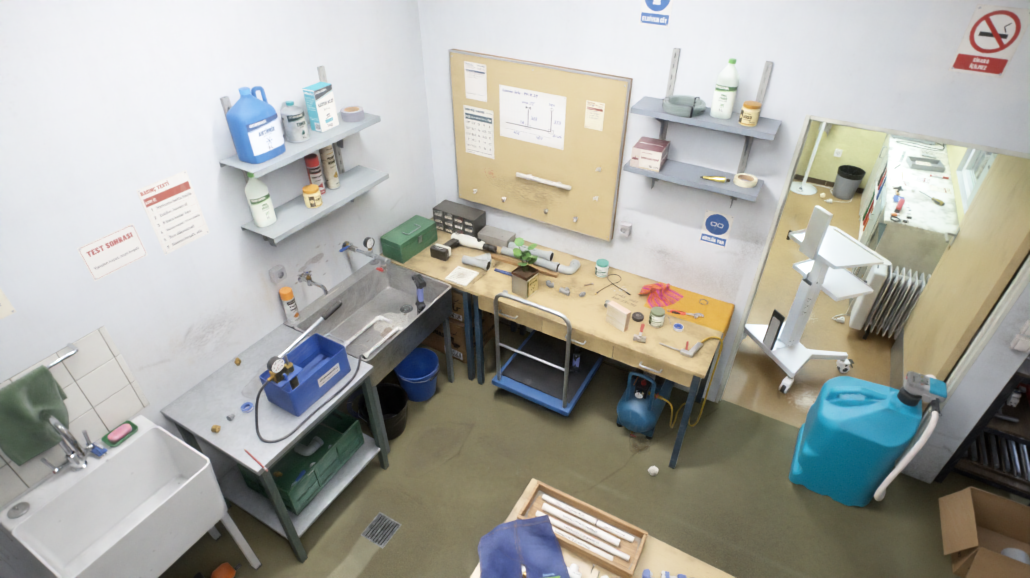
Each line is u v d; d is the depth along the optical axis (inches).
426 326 124.18
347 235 127.05
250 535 112.12
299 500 106.35
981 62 82.48
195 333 99.80
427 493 120.48
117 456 88.39
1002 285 100.65
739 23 95.55
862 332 165.71
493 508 117.88
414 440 131.70
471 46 123.52
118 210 82.07
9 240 71.39
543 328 123.33
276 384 94.44
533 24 113.82
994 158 130.97
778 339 151.93
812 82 94.79
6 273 72.16
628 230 126.57
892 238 154.83
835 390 115.09
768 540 113.01
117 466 88.80
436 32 126.04
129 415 93.15
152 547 82.48
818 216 126.72
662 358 110.49
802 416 139.37
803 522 116.29
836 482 117.39
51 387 78.47
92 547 88.06
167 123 84.53
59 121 72.32
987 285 104.49
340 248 126.30
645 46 105.24
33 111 69.58
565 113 118.69
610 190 123.17
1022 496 116.28
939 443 117.95
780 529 114.96
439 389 144.85
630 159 113.35
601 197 125.25
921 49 85.22
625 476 124.68
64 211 75.93
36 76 68.78
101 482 87.15
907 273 154.97
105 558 75.78
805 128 99.09
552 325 121.43
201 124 89.26
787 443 132.62
